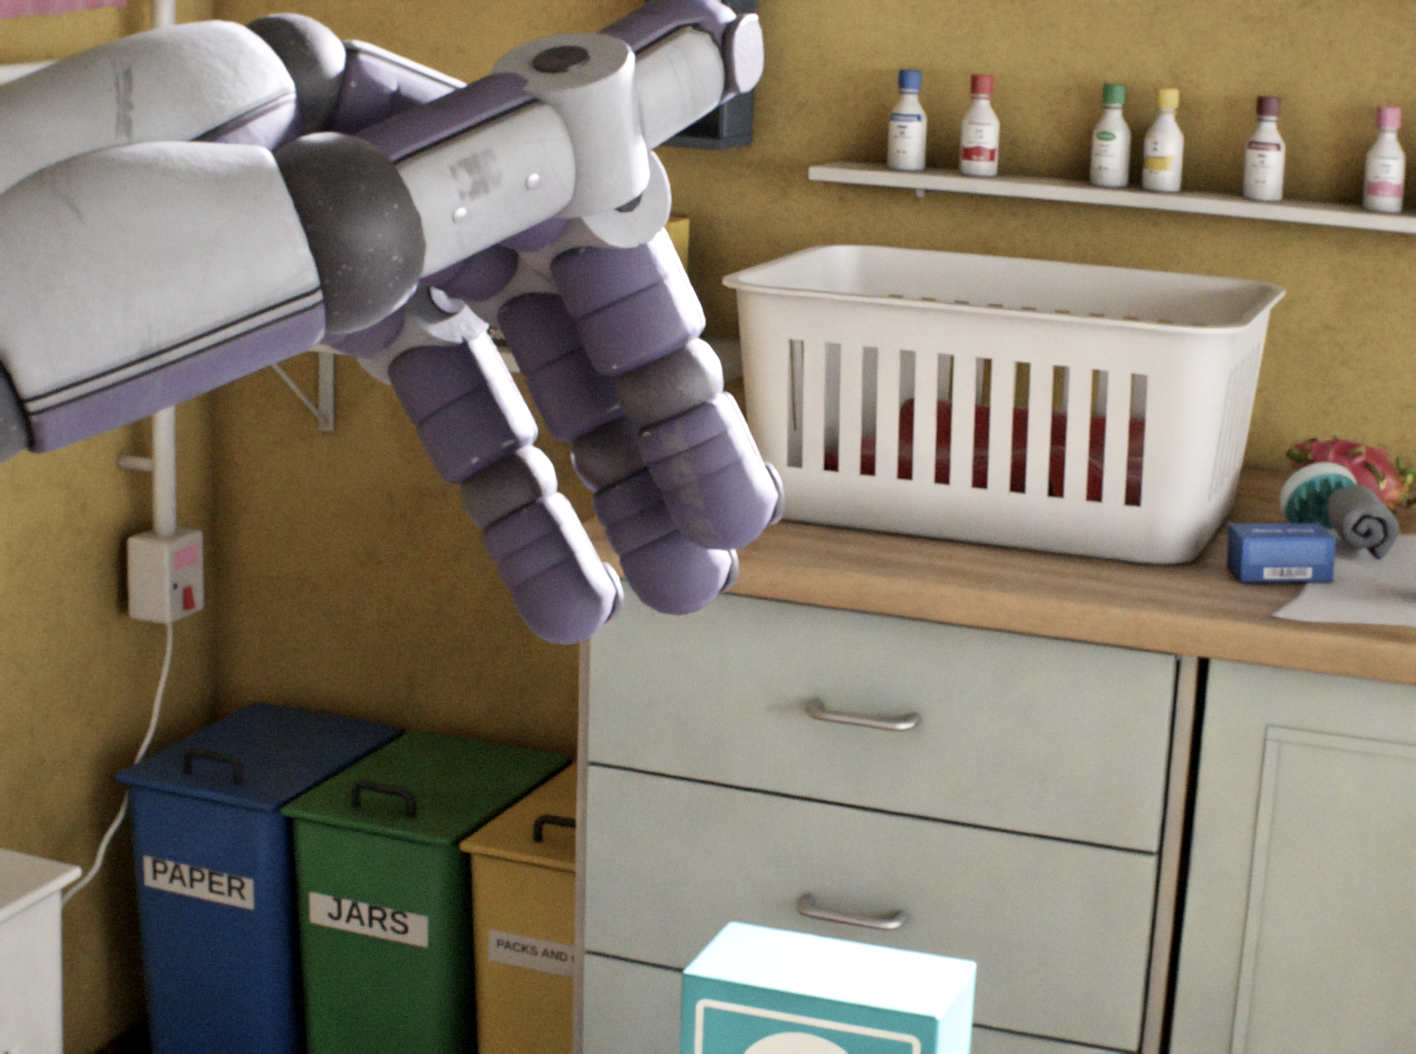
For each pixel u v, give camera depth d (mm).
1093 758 2091
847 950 862
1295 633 1983
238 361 295
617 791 2266
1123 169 2521
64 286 279
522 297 364
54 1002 2234
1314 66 2482
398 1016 2720
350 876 2698
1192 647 2017
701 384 348
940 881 2167
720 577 369
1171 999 2171
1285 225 2528
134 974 3023
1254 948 2069
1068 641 2078
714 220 2760
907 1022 814
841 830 2192
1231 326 2102
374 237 296
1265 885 2057
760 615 2177
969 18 2606
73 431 288
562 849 2622
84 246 280
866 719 2126
